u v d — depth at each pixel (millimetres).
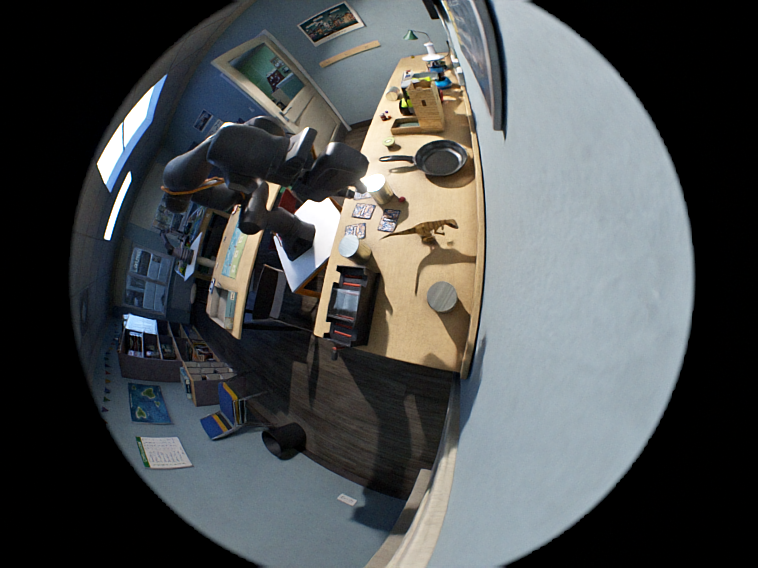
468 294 526
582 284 52
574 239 59
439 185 635
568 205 62
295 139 240
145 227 1934
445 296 463
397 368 1418
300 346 1814
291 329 1712
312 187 329
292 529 373
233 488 530
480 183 507
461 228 574
